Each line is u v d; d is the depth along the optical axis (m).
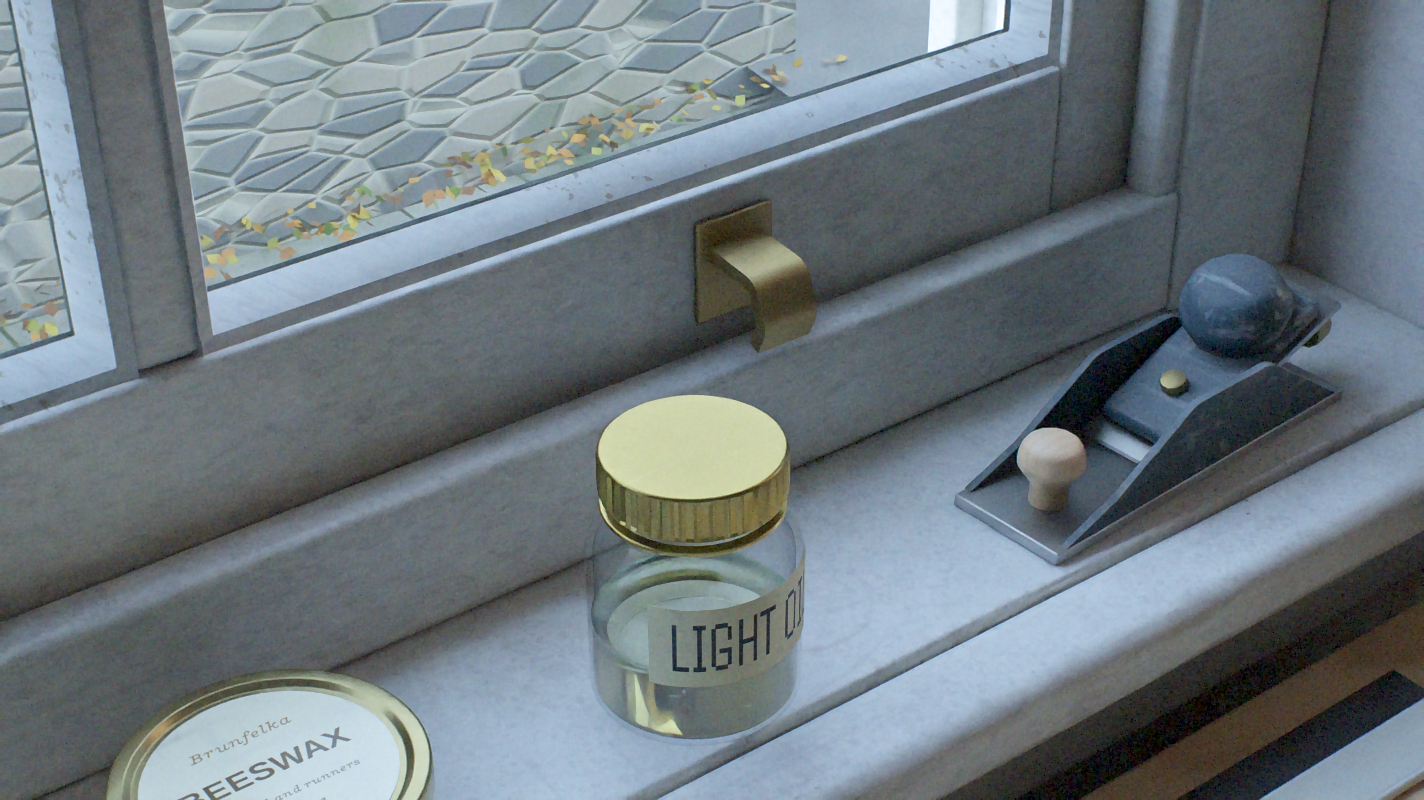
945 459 0.798
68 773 0.648
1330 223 0.900
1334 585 0.826
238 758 0.610
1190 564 0.743
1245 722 0.776
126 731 0.655
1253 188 0.884
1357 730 0.766
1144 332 0.804
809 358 0.768
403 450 0.703
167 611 0.644
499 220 0.701
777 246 0.746
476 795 0.648
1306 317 0.800
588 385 0.741
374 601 0.693
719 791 0.649
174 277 0.627
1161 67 0.827
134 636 0.641
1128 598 0.728
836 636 0.711
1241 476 0.788
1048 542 0.746
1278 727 0.774
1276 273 0.788
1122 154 0.862
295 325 0.659
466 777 0.655
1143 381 0.798
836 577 0.738
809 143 0.760
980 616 0.720
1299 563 0.754
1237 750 0.763
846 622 0.717
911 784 0.665
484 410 0.717
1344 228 0.895
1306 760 0.753
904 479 0.787
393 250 0.683
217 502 0.667
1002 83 0.806
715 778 0.655
